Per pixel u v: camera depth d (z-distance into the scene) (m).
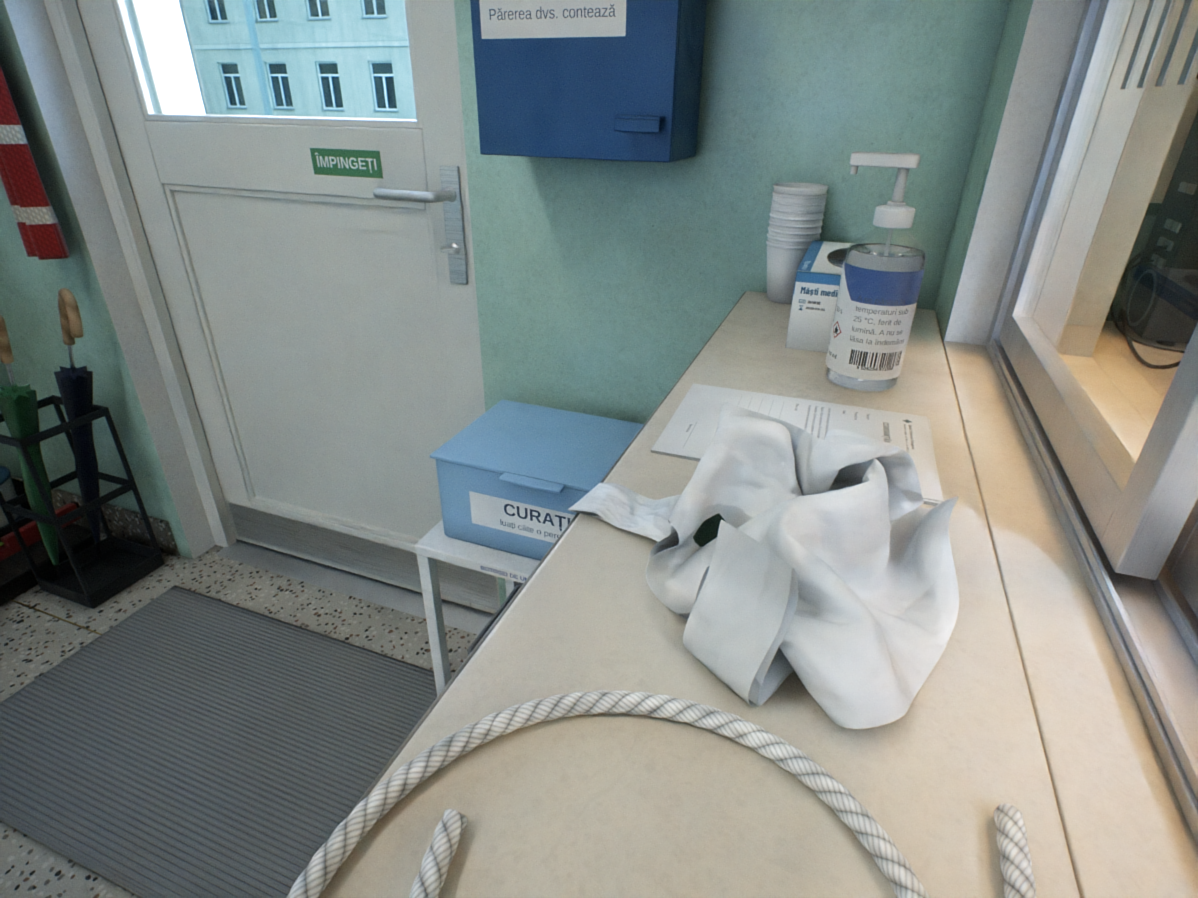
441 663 1.187
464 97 1.046
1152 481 0.342
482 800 0.258
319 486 1.776
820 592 0.300
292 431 1.720
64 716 1.423
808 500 0.326
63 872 1.145
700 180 0.972
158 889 1.115
